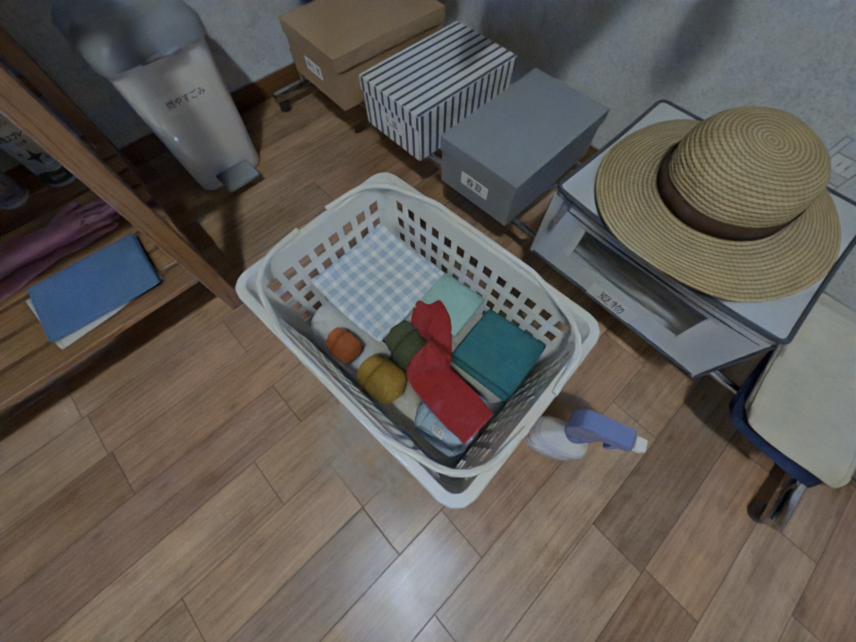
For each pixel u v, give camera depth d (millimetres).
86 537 633
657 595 601
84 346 629
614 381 755
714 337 531
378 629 581
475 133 696
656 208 512
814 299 481
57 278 669
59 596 597
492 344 593
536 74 774
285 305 645
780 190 421
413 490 666
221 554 623
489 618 588
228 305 796
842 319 604
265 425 714
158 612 589
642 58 756
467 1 968
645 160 556
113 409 726
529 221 931
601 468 683
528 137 692
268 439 703
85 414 722
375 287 660
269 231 915
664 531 640
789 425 533
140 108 737
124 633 577
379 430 442
